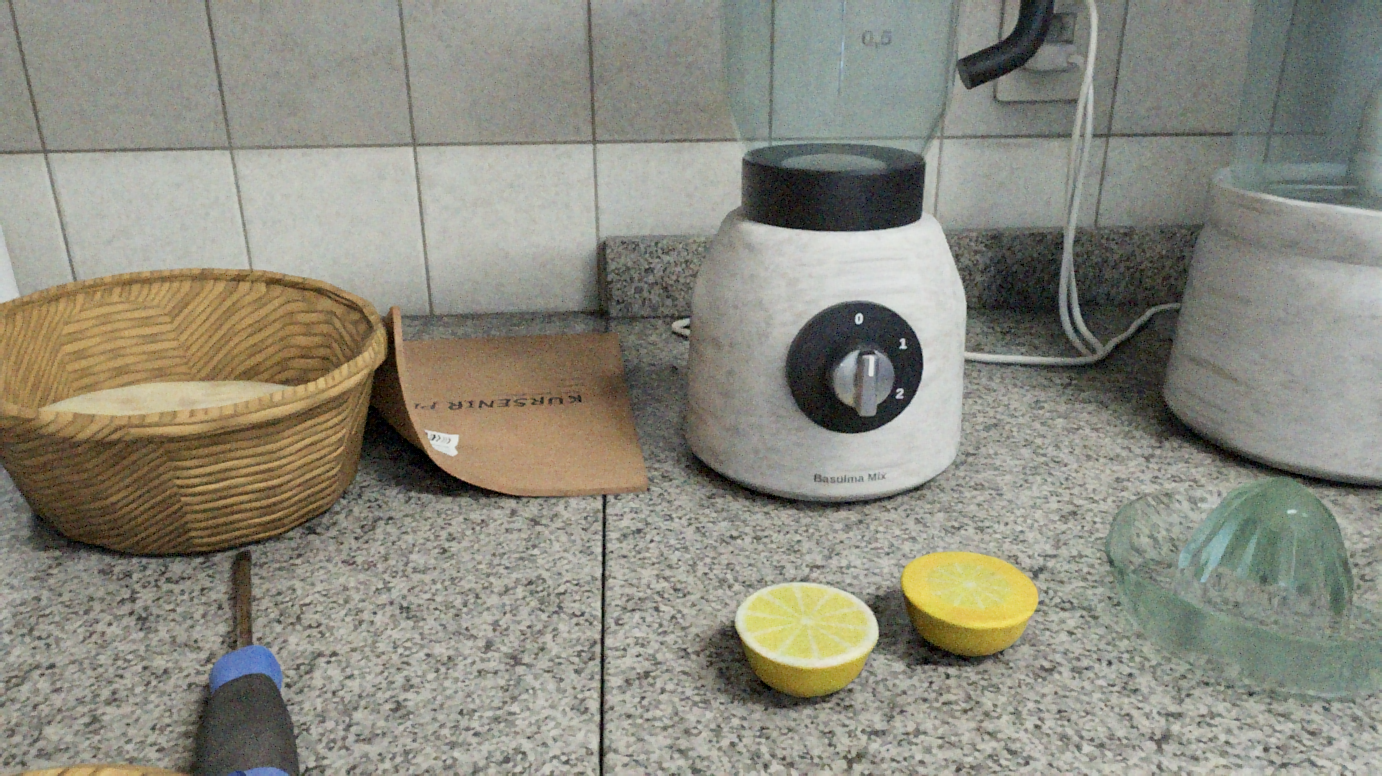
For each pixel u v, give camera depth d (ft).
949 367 1.791
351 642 1.437
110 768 0.674
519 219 2.805
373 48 2.610
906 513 1.787
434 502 1.833
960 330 1.810
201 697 1.324
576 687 1.343
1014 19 2.678
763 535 1.717
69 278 2.771
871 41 1.549
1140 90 2.800
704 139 2.761
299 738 1.251
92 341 2.125
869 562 1.634
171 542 1.624
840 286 1.675
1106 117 2.821
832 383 1.645
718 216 2.844
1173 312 2.896
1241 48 2.777
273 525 1.673
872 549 1.672
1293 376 1.836
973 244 2.856
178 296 2.214
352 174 2.725
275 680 1.264
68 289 2.116
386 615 1.500
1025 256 2.881
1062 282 2.590
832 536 1.713
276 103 2.642
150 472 1.527
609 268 2.803
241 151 2.680
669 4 2.624
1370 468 1.815
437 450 1.883
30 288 2.773
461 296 2.874
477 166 2.742
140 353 2.189
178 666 1.386
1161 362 2.507
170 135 2.651
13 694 1.329
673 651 1.416
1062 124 2.819
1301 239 1.781
